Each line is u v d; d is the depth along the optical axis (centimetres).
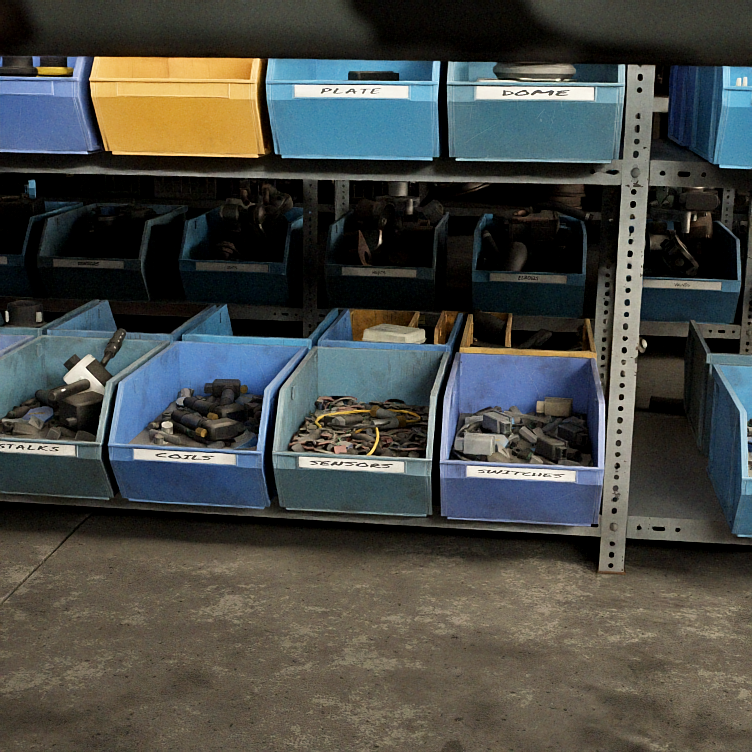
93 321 269.5
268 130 196.3
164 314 372.7
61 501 220.4
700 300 347.6
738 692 170.8
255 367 236.8
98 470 206.5
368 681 172.7
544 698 168.7
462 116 184.6
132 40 6.7
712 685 172.7
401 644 183.8
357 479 201.2
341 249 382.6
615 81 185.8
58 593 199.3
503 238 390.0
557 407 225.9
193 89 186.9
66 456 204.7
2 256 368.9
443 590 202.9
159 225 381.1
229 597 199.0
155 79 186.9
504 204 605.9
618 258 198.4
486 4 6.4
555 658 180.1
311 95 185.0
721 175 193.8
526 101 181.6
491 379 232.1
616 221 258.0
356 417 218.0
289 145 191.7
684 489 221.6
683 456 240.3
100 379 220.3
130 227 399.4
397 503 204.6
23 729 158.7
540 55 6.5
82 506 238.2
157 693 168.4
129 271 364.3
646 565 214.1
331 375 235.8
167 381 231.5
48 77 188.2
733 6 6.2
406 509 205.5
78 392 215.6
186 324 253.2
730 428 208.1
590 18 6.3
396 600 198.9
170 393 233.7
